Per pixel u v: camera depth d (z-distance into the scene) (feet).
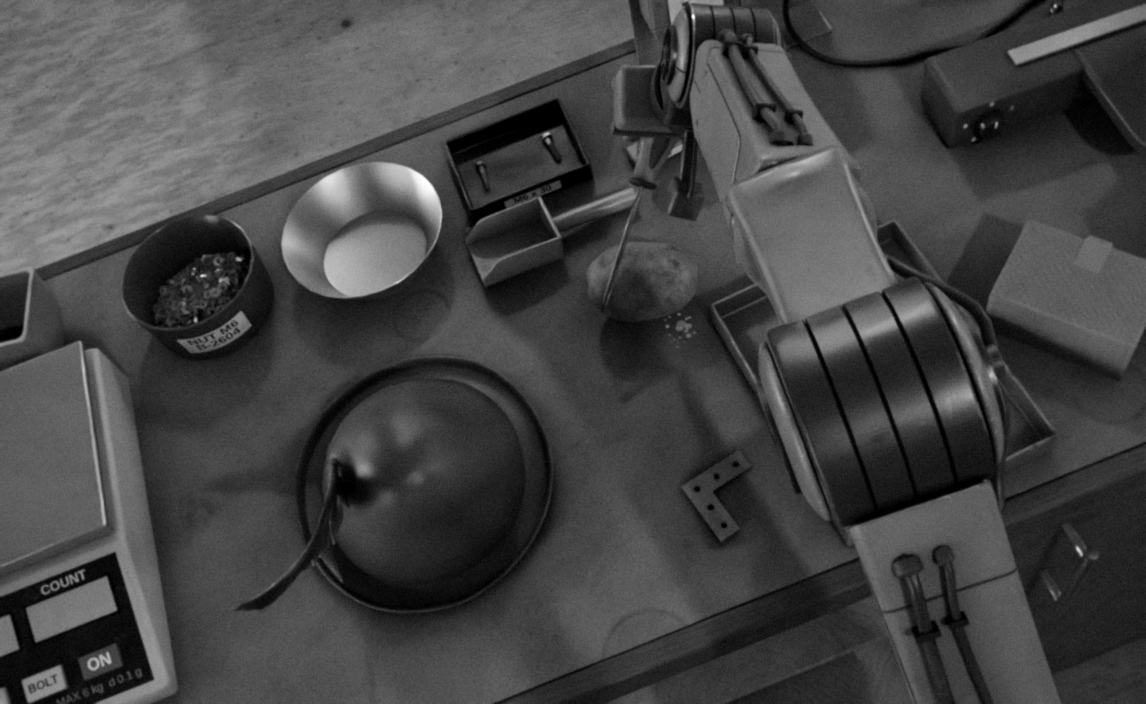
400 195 3.943
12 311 3.904
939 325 1.656
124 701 3.169
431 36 8.853
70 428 3.389
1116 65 3.513
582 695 3.077
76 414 3.410
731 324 3.538
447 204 3.975
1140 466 3.122
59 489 3.291
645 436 3.417
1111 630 5.156
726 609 3.124
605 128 4.022
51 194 8.711
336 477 3.074
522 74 8.498
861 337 1.689
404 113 8.507
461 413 3.223
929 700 1.820
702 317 3.583
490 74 8.553
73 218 8.552
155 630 3.217
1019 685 1.804
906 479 1.683
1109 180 3.577
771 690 5.703
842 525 1.767
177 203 8.449
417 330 3.740
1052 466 3.165
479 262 3.786
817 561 3.146
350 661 3.230
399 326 3.759
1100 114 3.703
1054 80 3.551
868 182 3.725
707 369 3.491
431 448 3.043
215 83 9.001
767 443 3.340
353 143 8.446
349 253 3.930
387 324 3.771
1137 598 4.792
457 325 3.723
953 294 1.834
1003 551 1.735
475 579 3.277
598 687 3.079
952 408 1.635
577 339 3.621
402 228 3.944
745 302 3.547
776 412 1.718
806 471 1.694
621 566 3.233
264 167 8.479
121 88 9.154
